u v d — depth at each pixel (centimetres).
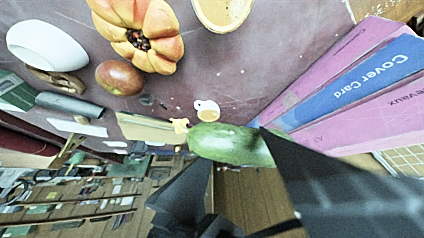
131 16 9.4
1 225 146.4
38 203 180.4
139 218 249.0
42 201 191.6
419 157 72.0
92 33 12.7
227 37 14.6
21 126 29.2
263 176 197.3
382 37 11.3
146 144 48.8
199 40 14.7
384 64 10.9
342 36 15.2
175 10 11.7
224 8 9.1
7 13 9.9
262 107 31.6
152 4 9.4
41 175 107.0
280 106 25.4
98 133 38.3
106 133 38.8
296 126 20.6
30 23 10.2
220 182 341.3
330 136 14.4
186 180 9.0
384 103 10.3
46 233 174.4
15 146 30.3
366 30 12.6
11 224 153.4
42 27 10.7
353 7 61.9
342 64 14.7
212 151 9.0
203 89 23.2
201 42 14.9
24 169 44.3
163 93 23.4
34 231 168.6
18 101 17.1
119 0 8.4
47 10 10.4
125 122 27.7
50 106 19.0
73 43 12.9
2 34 11.4
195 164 10.4
